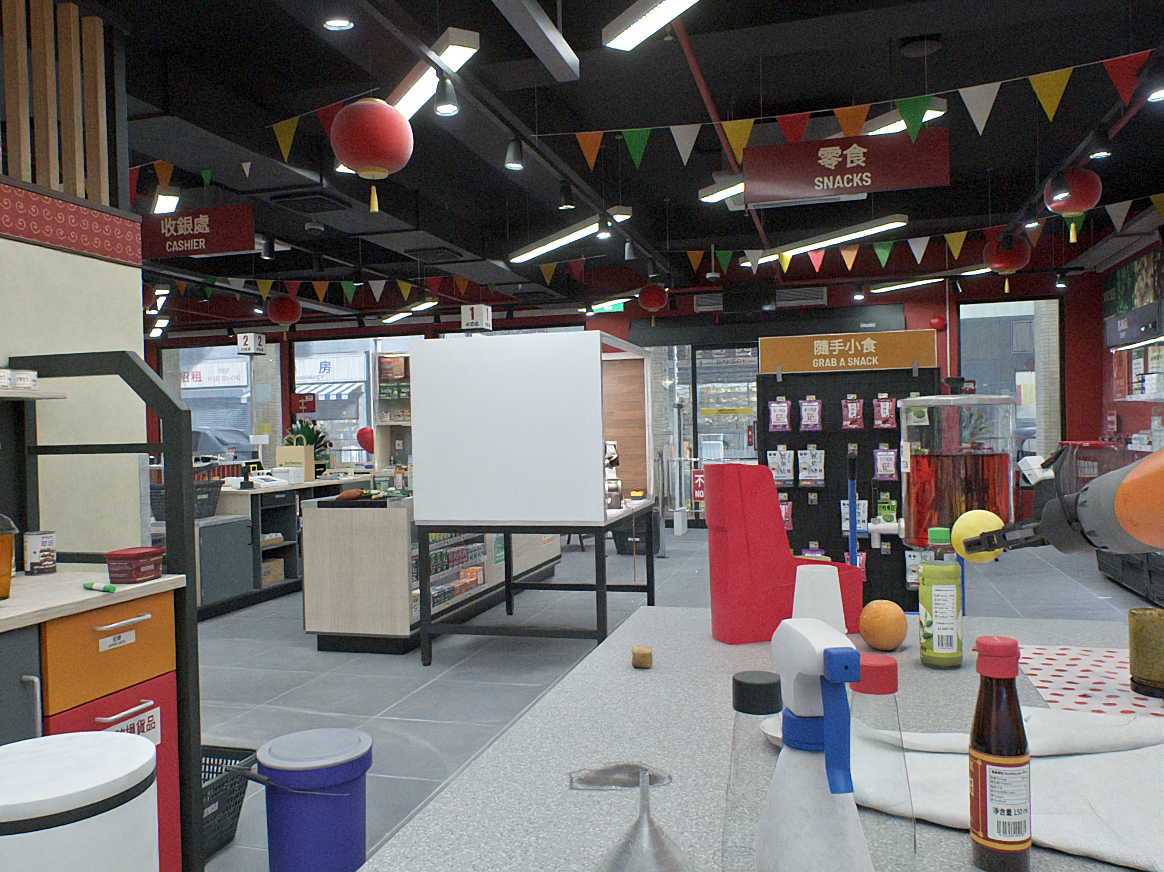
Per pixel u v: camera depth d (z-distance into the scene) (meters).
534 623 5.910
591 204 5.518
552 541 7.687
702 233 8.281
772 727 1.071
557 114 5.507
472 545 6.137
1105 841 0.767
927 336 4.526
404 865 0.779
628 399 5.994
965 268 9.051
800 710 0.501
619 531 8.989
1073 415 9.969
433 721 3.955
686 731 1.103
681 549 9.308
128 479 2.909
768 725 1.068
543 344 4.667
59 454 2.450
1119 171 7.350
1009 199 7.576
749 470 1.534
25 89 2.586
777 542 1.551
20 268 2.539
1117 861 0.746
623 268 11.317
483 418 4.762
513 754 1.039
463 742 3.679
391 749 3.618
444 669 4.817
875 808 0.864
